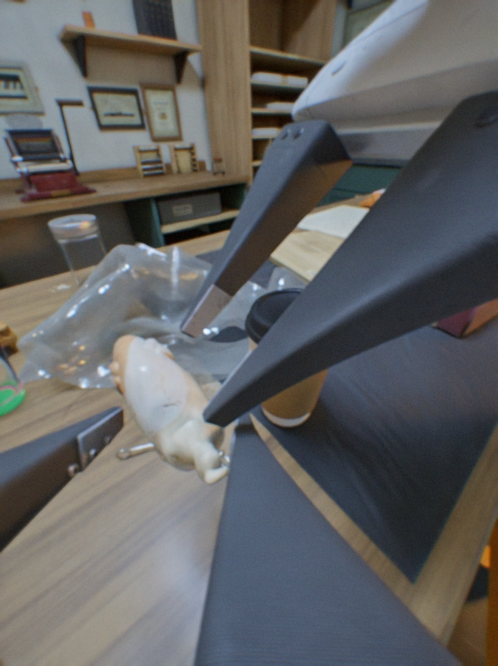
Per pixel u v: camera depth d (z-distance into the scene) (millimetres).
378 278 52
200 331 122
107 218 1881
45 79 1407
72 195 1324
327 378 267
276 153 113
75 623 136
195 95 1894
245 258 111
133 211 1792
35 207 1168
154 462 203
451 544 158
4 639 132
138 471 198
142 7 1402
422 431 218
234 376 76
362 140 90
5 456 65
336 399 246
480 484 184
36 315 380
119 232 1971
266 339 71
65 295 426
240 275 115
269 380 70
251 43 1947
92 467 201
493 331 322
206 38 1694
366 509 174
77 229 384
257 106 1897
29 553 160
